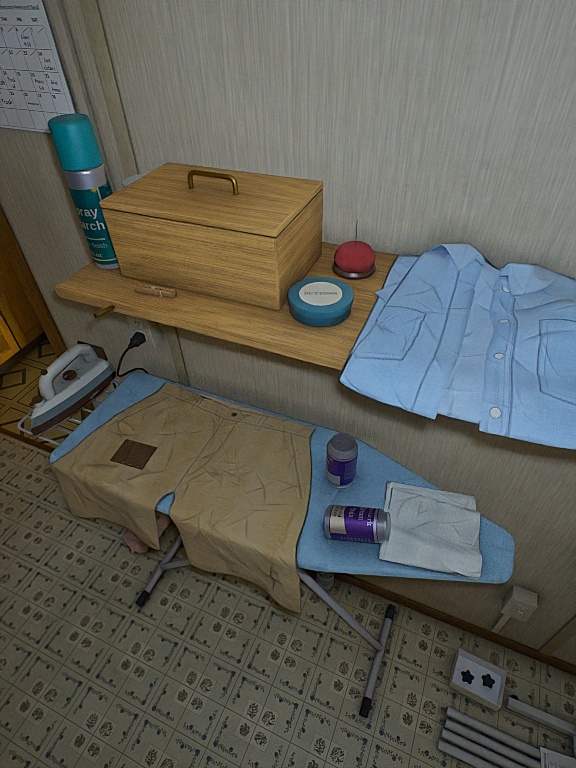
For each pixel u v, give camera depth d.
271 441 1.138
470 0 0.574
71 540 1.928
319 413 1.199
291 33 0.674
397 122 0.693
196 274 0.730
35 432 1.182
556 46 0.569
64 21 0.793
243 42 0.708
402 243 0.812
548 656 1.514
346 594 1.736
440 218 0.758
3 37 0.861
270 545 0.939
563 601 1.297
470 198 0.720
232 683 1.538
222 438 1.151
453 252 0.708
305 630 1.649
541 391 0.532
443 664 1.559
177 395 1.263
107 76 0.827
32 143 1.004
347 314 0.686
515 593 1.325
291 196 0.705
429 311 0.661
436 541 0.914
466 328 0.639
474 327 0.640
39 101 0.919
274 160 0.809
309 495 1.028
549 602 1.327
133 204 0.701
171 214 0.674
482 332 0.629
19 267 1.297
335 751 1.401
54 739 1.443
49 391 1.174
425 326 0.636
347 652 1.594
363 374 0.582
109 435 1.169
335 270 0.782
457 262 0.703
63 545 1.913
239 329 0.681
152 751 1.414
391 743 1.411
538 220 0.702
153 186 0.752
